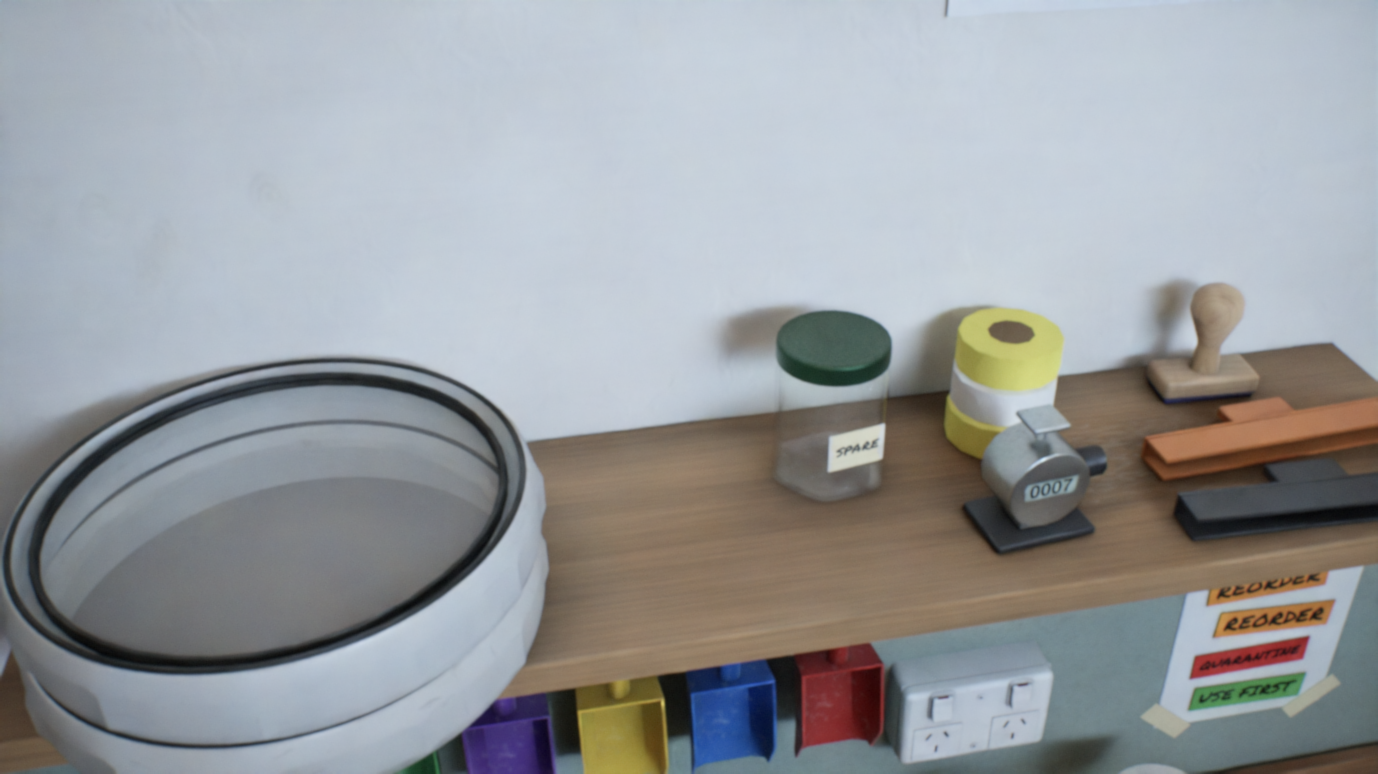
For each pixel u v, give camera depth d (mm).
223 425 729
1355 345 882
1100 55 729
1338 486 713
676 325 772
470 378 764
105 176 660
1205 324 787
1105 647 997
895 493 742
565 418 792
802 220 750
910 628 668
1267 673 1050
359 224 700
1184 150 773
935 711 939
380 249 710
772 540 709
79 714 554
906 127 731
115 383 723
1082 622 977
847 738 924
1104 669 1011
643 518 727
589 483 755
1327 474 729
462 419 716
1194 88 752
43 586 583
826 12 686
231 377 717
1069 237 791
